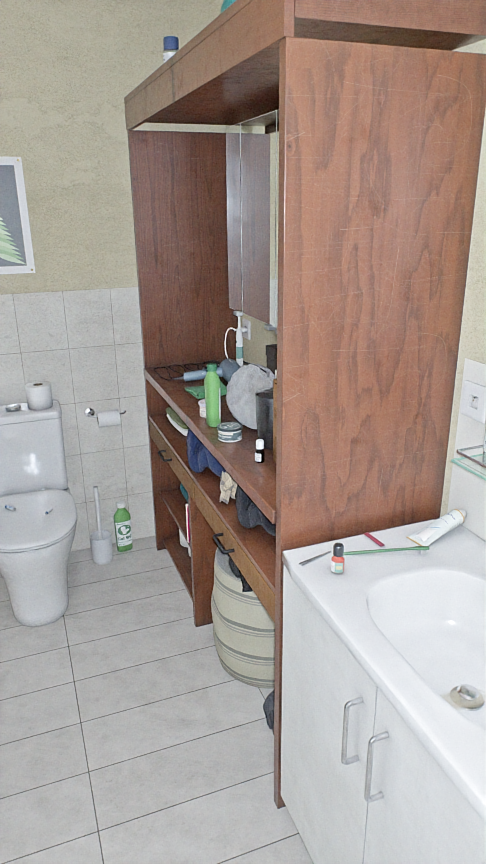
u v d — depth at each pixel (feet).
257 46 3.871
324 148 3.815
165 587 8.932
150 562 9.562
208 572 7.861
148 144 7.908
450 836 2.968
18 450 8.457
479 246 4.350
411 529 4.841
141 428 9.641
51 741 6.383
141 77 8.074
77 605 8.553
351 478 4.712
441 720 3.055
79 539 9.876
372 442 4.672
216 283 8.811
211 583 7.933
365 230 4.090
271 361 7.027
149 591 8.844
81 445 9.387
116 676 7.254
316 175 3.852
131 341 9.145
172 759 6.159
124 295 8.895
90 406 9.242
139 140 7.856
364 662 3.494
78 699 6.923
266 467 5.441
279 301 4.101
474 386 4.540
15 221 8.090
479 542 4.644
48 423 8.477
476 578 4.226
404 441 4.778
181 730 6.497
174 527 9.853
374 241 4.139
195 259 8.595
